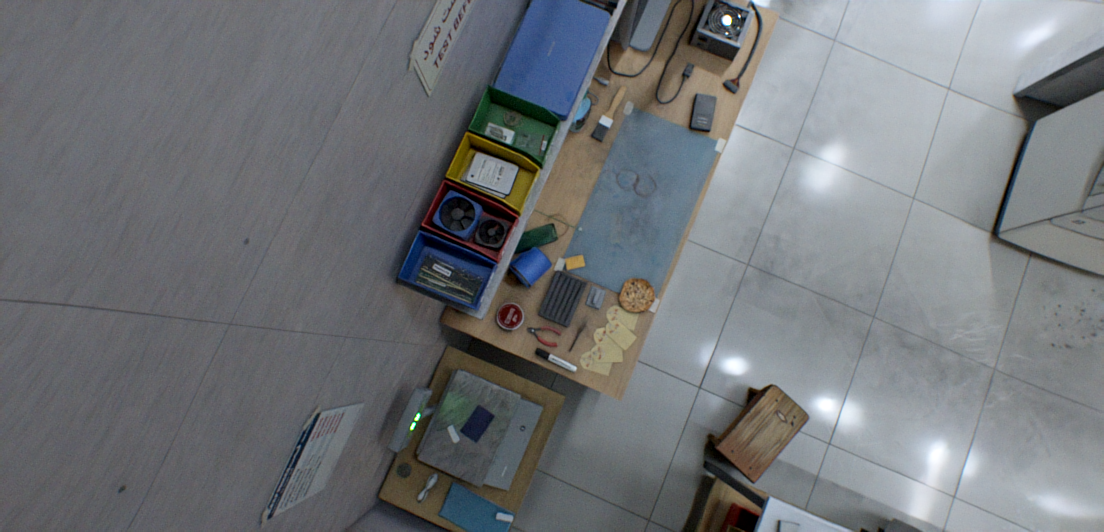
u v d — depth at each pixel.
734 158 2.653
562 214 1.788
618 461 2.454
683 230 1.780
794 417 2.283
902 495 2.439
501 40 1.230
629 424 2.477
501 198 1.223
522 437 1.927
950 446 2.469
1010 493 2.442
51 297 0.437
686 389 2.500
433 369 1.987
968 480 2.449
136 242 0.493
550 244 1.774
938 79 2.716
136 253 0.498
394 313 1.294
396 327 1.354
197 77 0.484
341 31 0.660
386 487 1.955
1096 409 2.499
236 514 0.921
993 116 2.692
